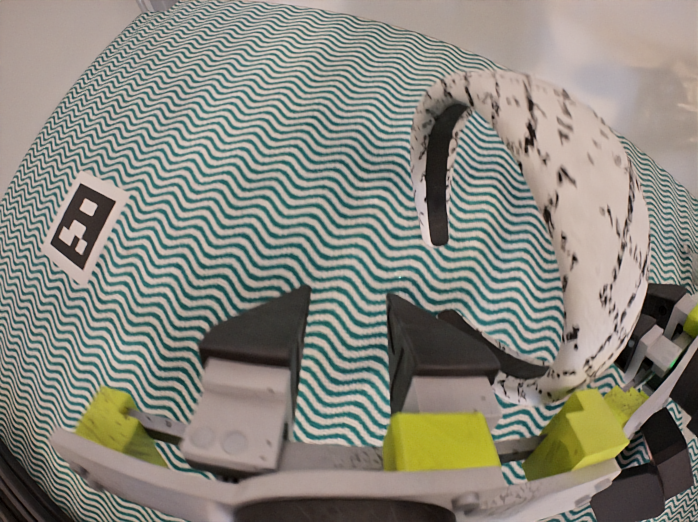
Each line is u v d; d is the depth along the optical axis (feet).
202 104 0.813
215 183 0.748
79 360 0.626
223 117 0.799
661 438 0.471
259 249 0.709
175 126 0.794
